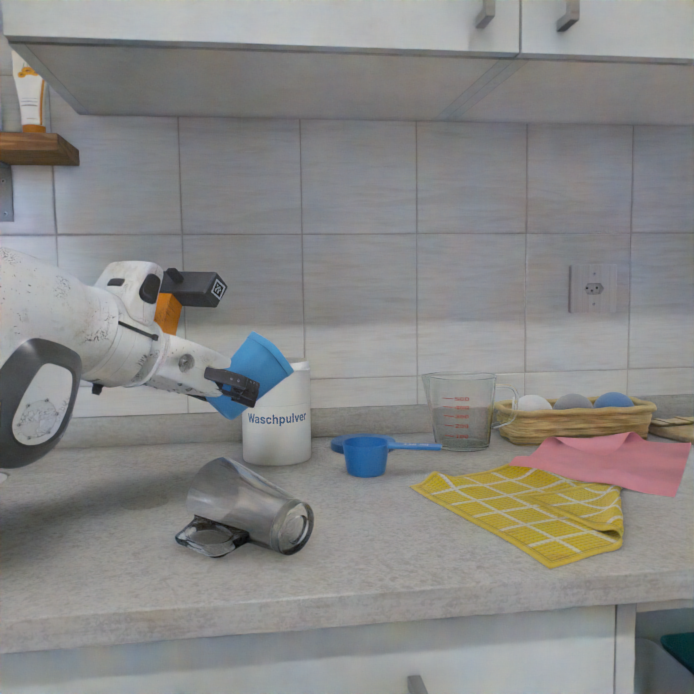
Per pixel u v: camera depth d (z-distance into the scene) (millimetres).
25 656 575
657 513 780
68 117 1102
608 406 1143
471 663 631
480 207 1208
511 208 1216
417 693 596
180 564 655
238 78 919
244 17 792
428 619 602
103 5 770
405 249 1197
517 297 1232
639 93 1019
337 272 1184
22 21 760
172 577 626
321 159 1163
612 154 1233
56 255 1119
